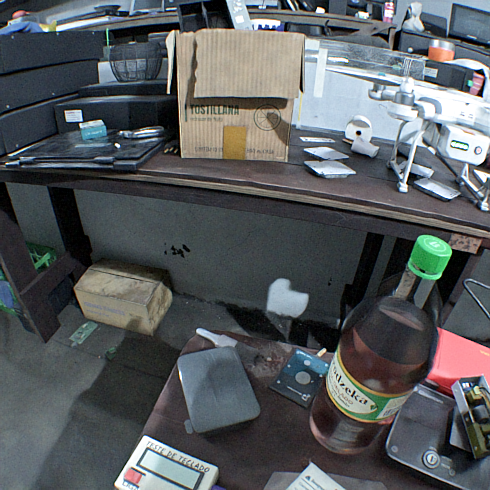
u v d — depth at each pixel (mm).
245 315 1363
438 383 449
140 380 1058
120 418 926
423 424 395
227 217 1131
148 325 1197
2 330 1160
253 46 440
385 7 914
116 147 549
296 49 442
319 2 1110
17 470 704
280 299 1293
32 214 1389
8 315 1237
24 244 971
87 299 1197
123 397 993
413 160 639
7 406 879
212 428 420
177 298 1427
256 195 494
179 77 480
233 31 427
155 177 511
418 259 231
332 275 1163
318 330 1305
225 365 516
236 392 474
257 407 453
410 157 457
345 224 484
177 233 1228
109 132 653
